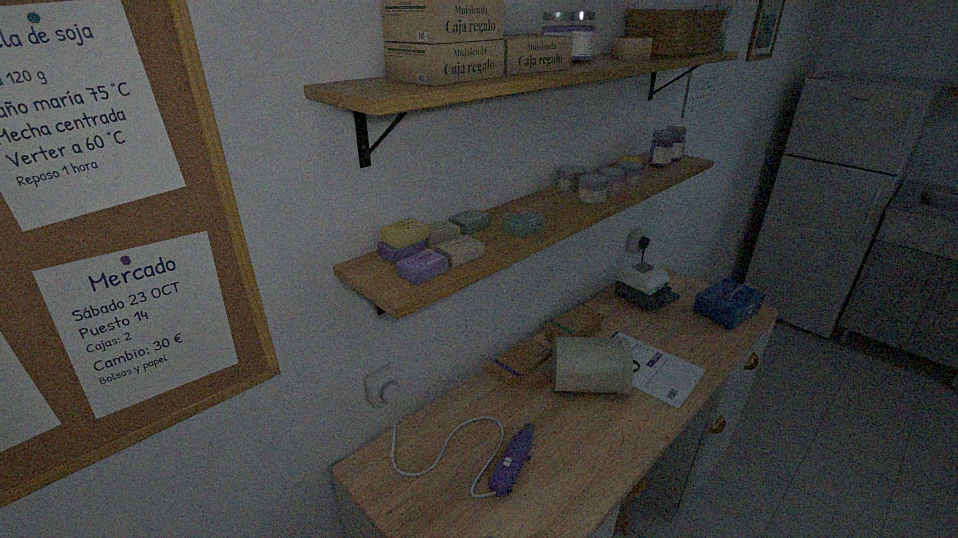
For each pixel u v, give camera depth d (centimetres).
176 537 91.2
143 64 61.4
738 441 217.5
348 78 83.2
